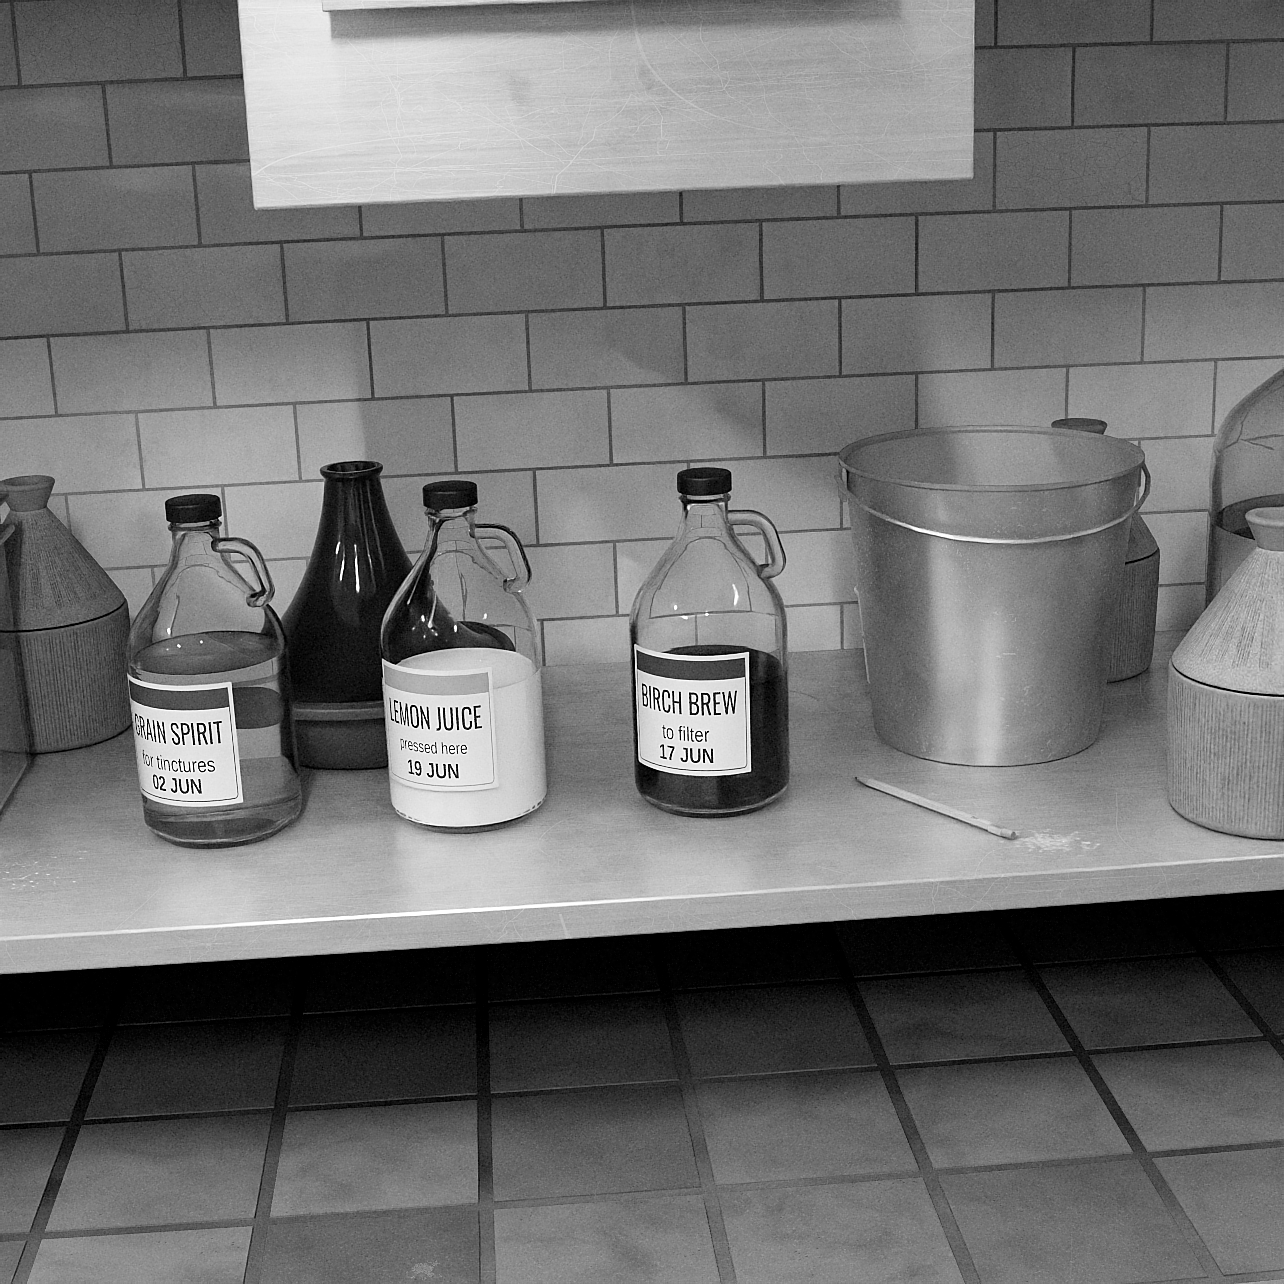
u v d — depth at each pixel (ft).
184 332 6.400
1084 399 6.691
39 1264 4.602
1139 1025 5.525
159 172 6.252
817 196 6.432
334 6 4.044
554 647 6.794
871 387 6.624
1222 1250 4.488
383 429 6.538
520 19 4.186
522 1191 4.841
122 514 6.551
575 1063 5.444
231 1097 5.326
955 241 6.508
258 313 6.401
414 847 5.220
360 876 5.049
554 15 4.189
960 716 5.590
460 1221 4.725
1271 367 6.709
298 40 4.163
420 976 5.988
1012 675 5.516
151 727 5.160
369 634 5.784
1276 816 5.008
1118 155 6.468
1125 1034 5.479
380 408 6.518
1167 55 6.388
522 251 6.410
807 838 5.183
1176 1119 5.041
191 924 4.803
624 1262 4.542
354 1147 5.062
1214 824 5.095
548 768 5.751
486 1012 5.763
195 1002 5.870
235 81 6.193
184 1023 5.757
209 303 6.380
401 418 6.533
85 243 6.296
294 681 5.740
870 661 5.819
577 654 6.807
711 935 6.190
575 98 4.241
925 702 5.630
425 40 4.184
